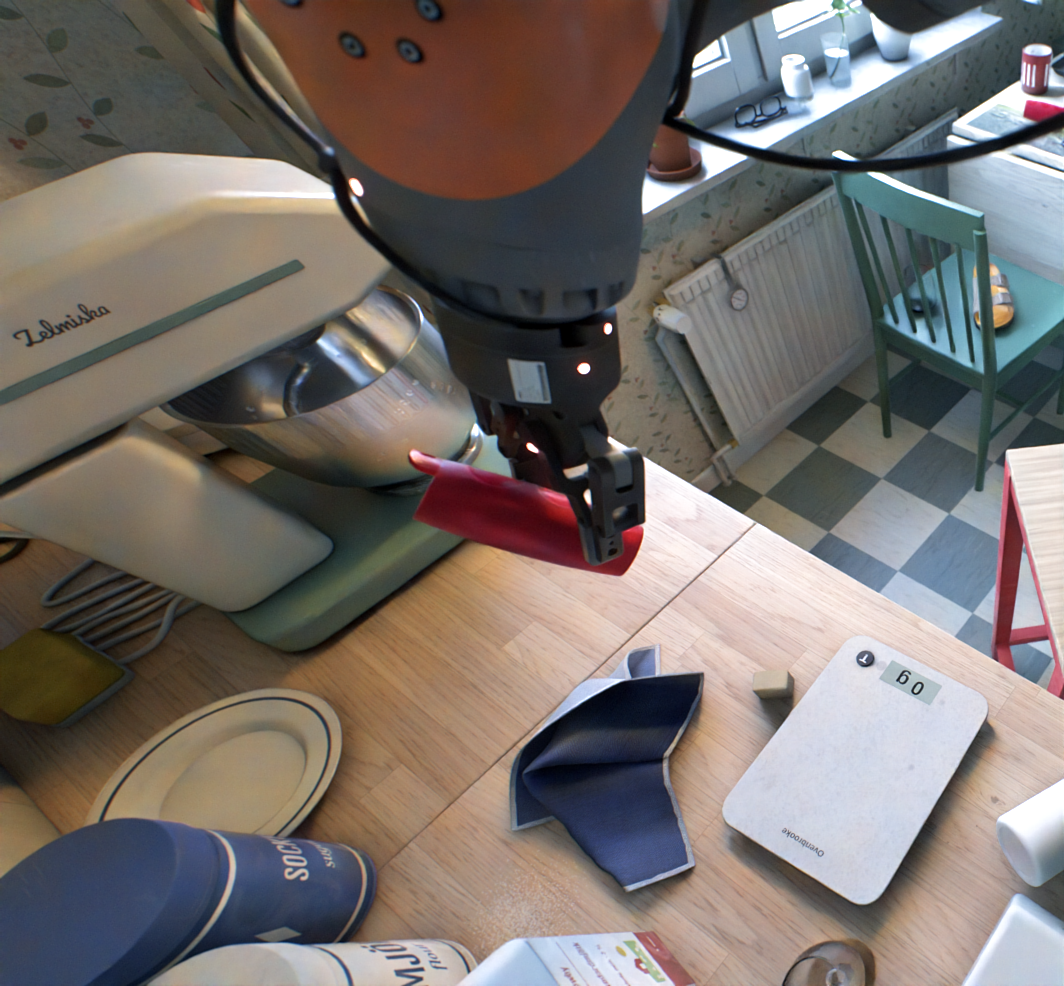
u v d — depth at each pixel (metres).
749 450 1.931
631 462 0.338
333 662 0.639
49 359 0.444
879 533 1.816
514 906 0.531
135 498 0.513
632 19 0.225
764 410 1.794
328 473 0.613
